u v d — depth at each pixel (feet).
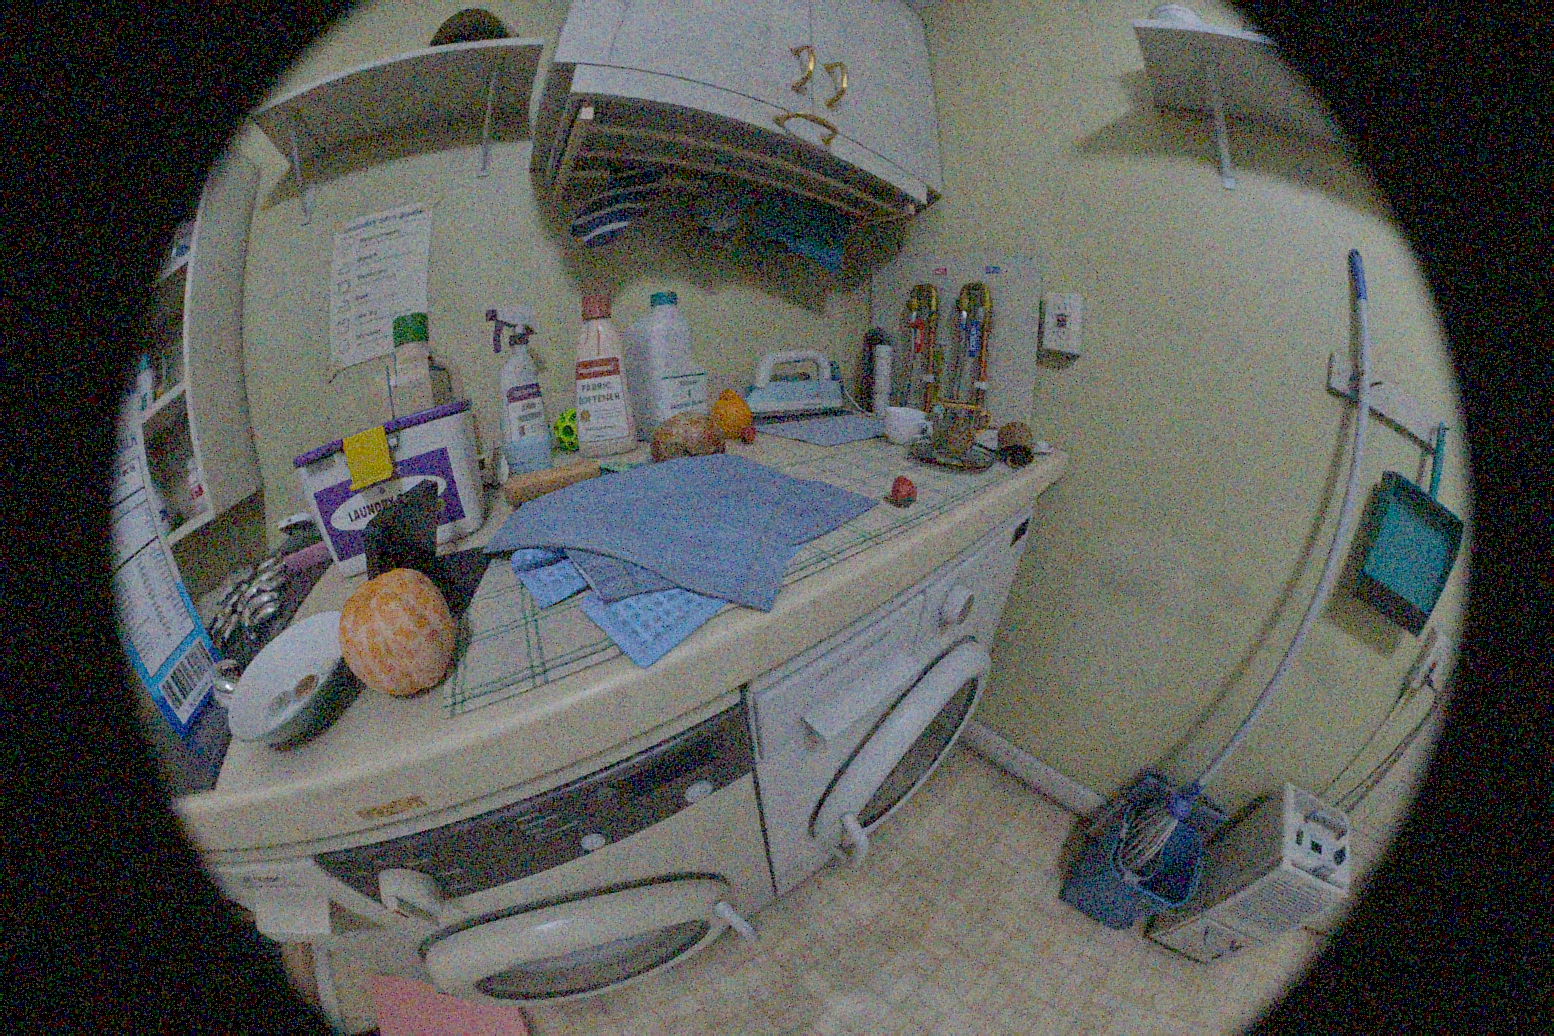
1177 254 1.014
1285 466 0.845
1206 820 1.086
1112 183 1.099
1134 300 1.360
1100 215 1.275
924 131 1.659
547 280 1.647
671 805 0.772
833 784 1.519
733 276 2.388
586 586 0.700
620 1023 0.840
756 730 0.914
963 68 1.259
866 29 1.017
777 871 1.577
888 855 2.297
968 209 1.922
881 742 1.377
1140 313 1.363
